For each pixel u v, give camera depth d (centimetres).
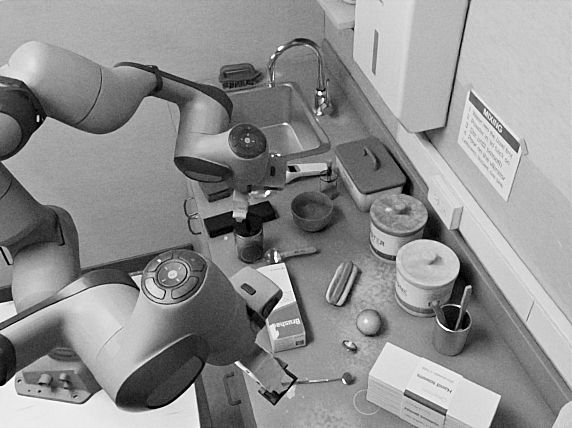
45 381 131.3
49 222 112.9
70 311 71.5
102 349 68.6
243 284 81.4
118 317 70.1
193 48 213.8
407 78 134.9
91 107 99.8
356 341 141.1
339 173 179.5
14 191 102.8
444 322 131.1
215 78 220.4
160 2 200.5
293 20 217.3
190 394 134.1
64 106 97.9
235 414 227.7
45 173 230.8
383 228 148.8
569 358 116.2
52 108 97.6
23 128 91.0
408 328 143.1
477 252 140.7
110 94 101.3
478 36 127.0
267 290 80.7
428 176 156.8
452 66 136.2
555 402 126.4
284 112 222.6
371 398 129.6
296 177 178.4
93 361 69.5
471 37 129.6
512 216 129.2
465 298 130.1
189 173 120.7
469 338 140.9
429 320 144.5
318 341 141.4
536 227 121.9
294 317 140.2
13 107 89.5
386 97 144.8
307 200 167.9
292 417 128.8
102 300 71.7
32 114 92.7
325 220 160.4
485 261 138.1
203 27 209.8
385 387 124.1
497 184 131.3
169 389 69.4
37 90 94.8
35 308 70.9
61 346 73.7
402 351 127.8
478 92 131.4
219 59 219.2
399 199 156.0
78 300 72.0
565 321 118.4
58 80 95.6
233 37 215.2
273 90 215.8
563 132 108.0
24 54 94.6
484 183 137.0
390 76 139.9
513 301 130.5
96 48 204.8
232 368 209.4
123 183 243.3
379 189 164.3
